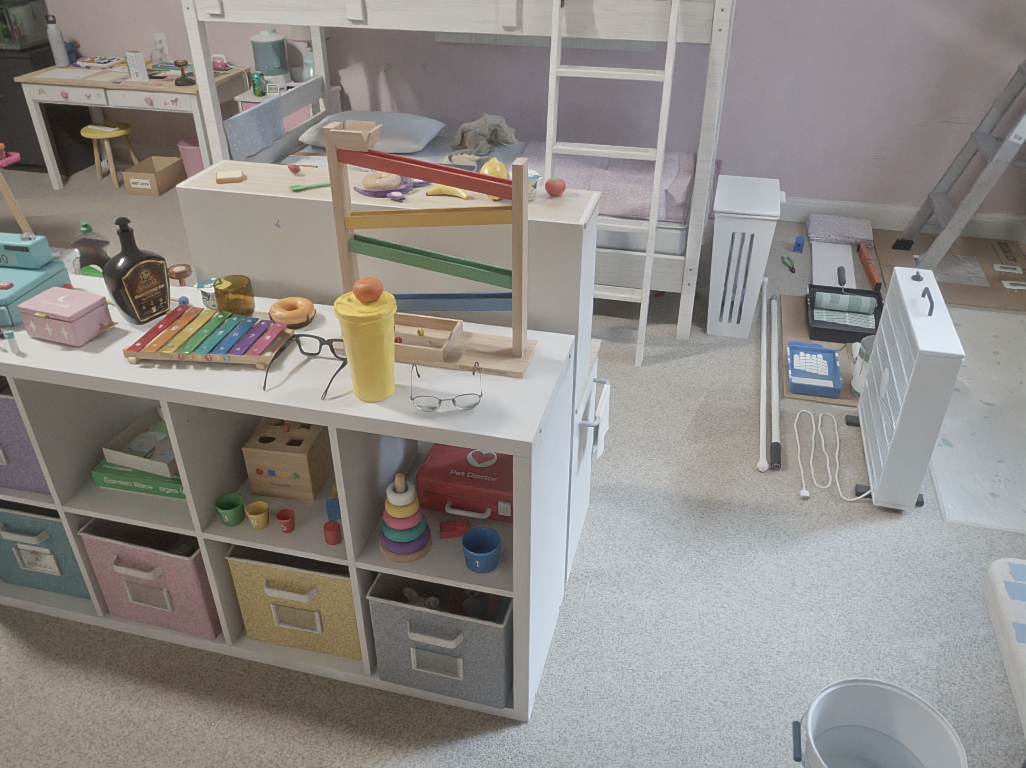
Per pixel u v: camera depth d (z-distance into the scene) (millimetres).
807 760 1572
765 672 1959
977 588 2182
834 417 2845
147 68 4650
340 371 1632
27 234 1854
